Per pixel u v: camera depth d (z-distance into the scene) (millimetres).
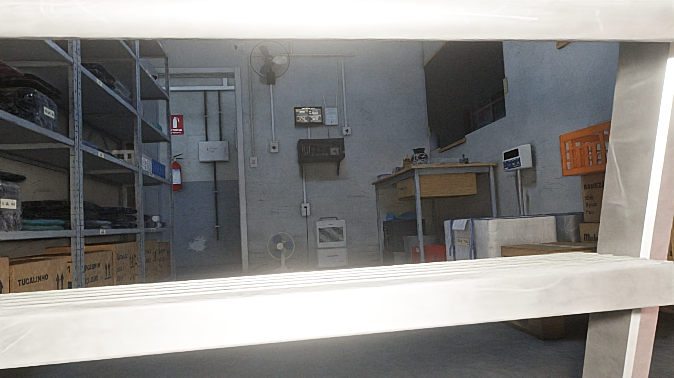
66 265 1857
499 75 3487
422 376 1344
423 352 1582
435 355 1540
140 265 2841
